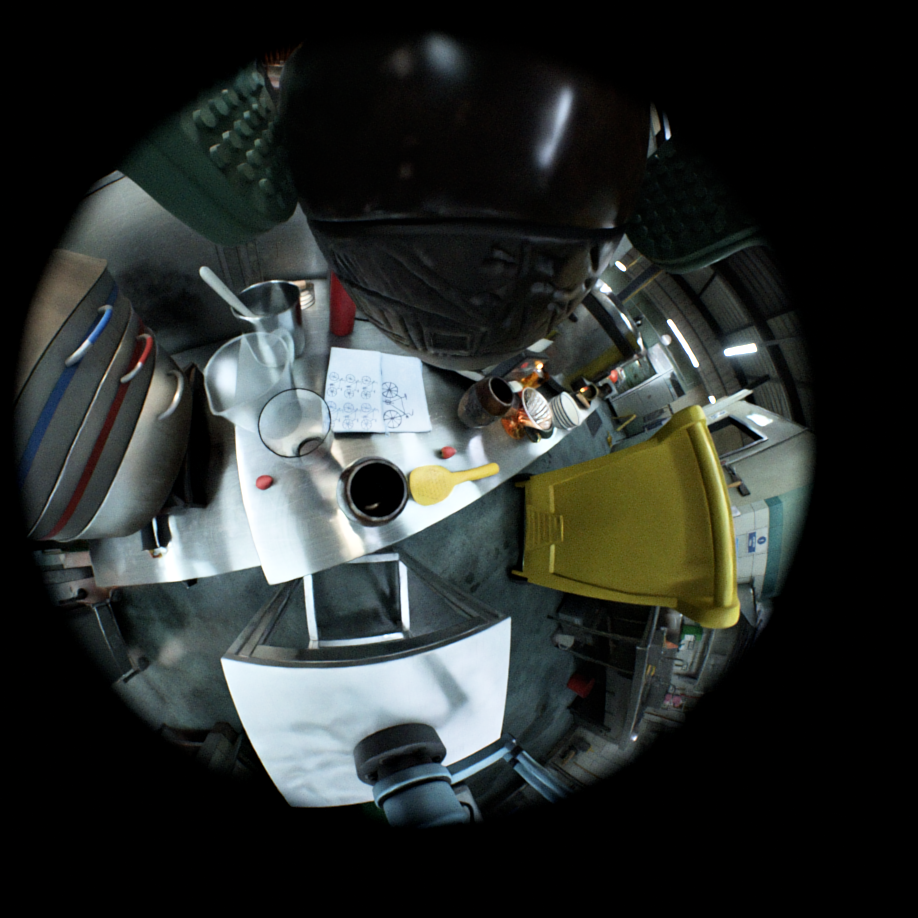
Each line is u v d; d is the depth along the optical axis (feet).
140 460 0.406
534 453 1.472
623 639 1.261
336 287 0.877
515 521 4.155
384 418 1.075
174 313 0.826
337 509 0.824
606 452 8.228
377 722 0.292
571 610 3.059
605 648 2.374
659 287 6.036
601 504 2.227
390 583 2.754
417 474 1.011
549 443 1.619
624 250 1.653
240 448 0.741
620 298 5.762
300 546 0.691
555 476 3.302
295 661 0.411
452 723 0.338
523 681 2.158
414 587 2.844
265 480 0.686
